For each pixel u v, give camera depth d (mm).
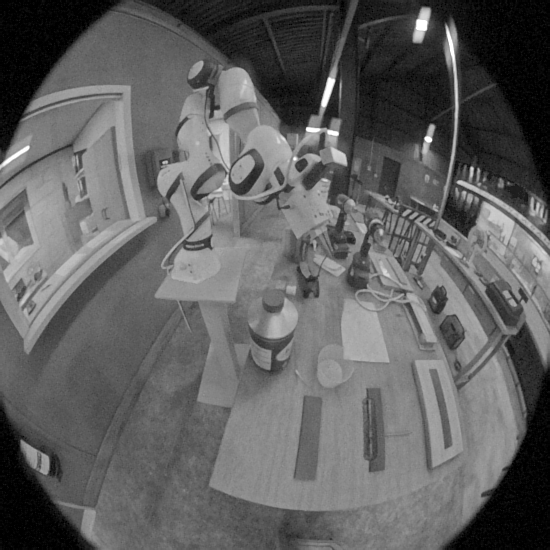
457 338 916
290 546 274
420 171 4287
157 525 289
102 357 673
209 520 436
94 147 748
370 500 139
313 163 283
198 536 326
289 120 5009
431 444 166
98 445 451
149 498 424
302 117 4810
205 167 418
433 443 165
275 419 289
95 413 522
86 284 567
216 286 593
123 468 502
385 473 172
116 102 419
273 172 331
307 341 430
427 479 117
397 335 427
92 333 610
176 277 616
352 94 1345
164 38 343
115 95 358
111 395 698
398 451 198
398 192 5163
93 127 918
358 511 441
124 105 451
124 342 878
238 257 740
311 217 310
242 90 292
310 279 550
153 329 1195
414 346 389
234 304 1790
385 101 3376
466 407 640
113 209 1141
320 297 555
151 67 451
